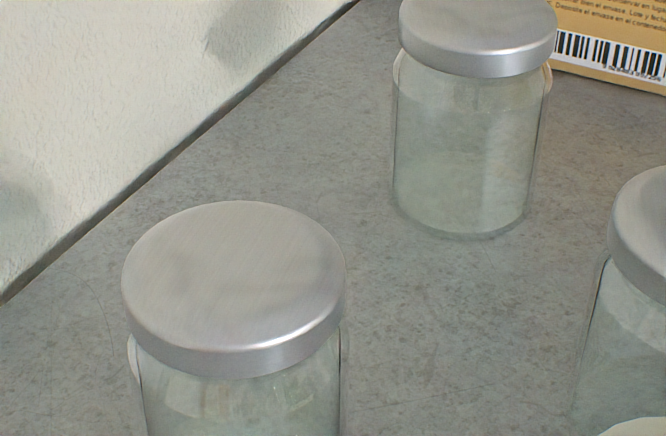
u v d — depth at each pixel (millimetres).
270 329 302
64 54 468
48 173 484
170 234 333
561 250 496
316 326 309
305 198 527
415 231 507
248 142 567
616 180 540
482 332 452
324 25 693
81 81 484
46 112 469
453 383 428
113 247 496
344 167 548
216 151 560
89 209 522
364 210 520
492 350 443
